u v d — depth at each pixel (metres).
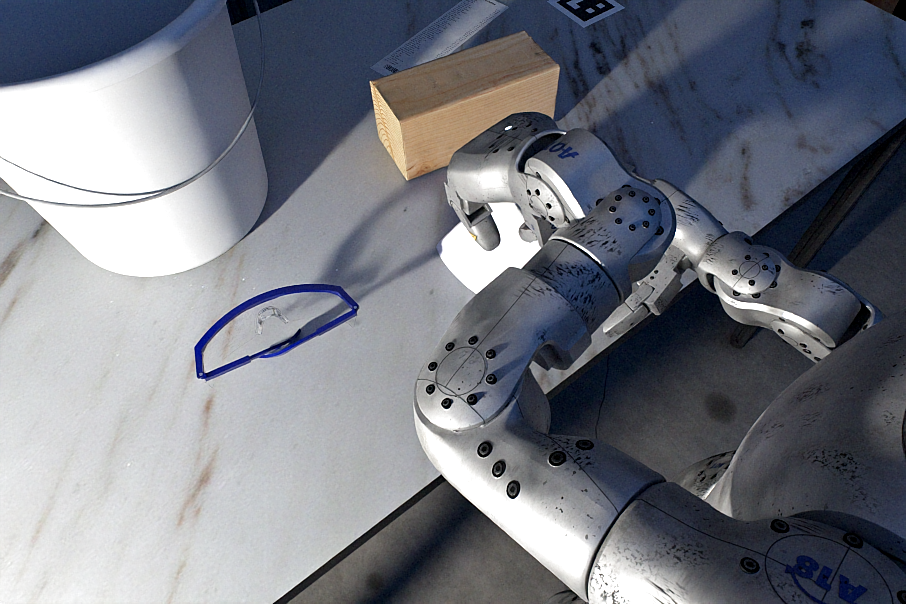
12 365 0.625
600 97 0.833
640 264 0.370
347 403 0.599
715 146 0.781
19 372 0.621
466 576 1.262
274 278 0.679
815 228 1.171
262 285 0.675
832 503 0.247
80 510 0.547
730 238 0.514
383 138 0.776
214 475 0.562
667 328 1.570
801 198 0.735
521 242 0.608
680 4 0.946
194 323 0.649
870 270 1.659
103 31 0.675
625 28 0.915
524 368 0.331
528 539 0.283
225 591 0.510
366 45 0.901
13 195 0.507
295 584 0.512
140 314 0.656
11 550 0.529
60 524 0.541
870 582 0.215
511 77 0.718
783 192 0.738
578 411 1.453
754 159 0.768
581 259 0.357
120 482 0.560
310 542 0.530
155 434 0.584
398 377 0.613
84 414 0.596
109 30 0.676
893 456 0.245
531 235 0.507
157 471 0.565
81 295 0.670
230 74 0.573
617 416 1.445
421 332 0.640
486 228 0.548
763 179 0.749
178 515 0.543
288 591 0.511
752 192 0.738
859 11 0.931
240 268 0.687
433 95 0.704
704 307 1.603
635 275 0.387
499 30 0.916
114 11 0.663
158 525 0.539
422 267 0.685
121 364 0.624
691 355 1.528
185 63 0.504
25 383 0.614
